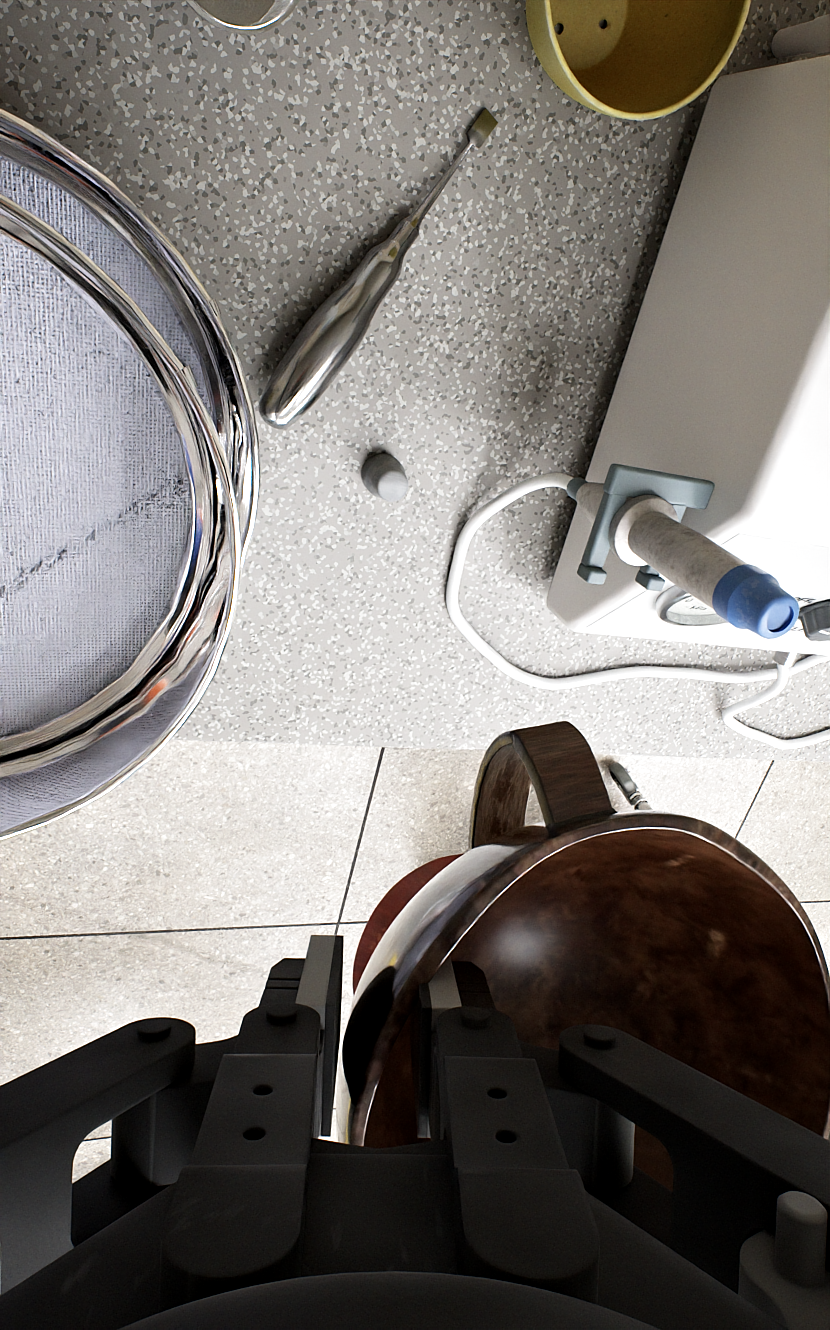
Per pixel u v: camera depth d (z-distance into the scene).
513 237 0.463
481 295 0.472
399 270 0.437
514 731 0.177
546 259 0.473
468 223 0.453
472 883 0.157
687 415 0.438
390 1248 0.084
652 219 0.480
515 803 0.202
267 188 0.418
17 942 1.671
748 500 0.394
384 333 0.467
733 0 0.382
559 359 0.503
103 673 0.386
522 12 0.414
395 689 0.581
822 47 0.425
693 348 0.438
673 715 0.670
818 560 0.442
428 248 0.453
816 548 0.428
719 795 2.073
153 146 0.396
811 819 2.225
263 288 0.439
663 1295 0.079
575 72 0.427
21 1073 1.839
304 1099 0.099
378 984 0.158
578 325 0.497
